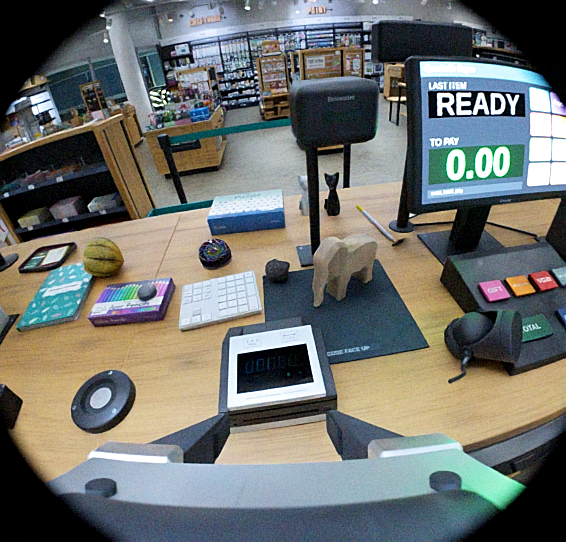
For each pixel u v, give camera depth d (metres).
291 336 0.361
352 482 0.051
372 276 0.551
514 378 0.357
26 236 2.042
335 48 3.449
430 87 0.384
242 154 4.523
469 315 0.379
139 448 0.072
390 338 0.435
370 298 0.506
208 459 0.105
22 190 1.726
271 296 0.536
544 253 0.468
